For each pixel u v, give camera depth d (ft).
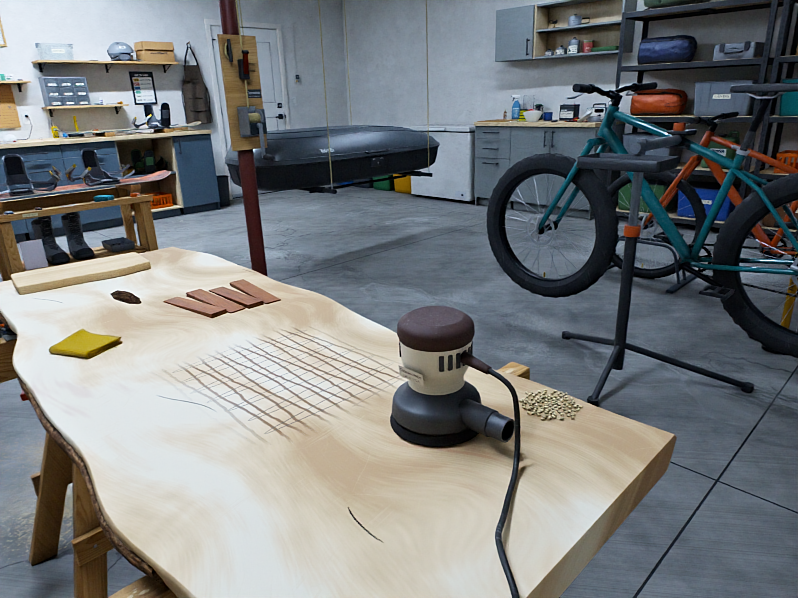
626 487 1.971
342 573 1.658
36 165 17.145
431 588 1.596
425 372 2.198
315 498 1.977
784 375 7.975
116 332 3.529
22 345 3.388
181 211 21.620
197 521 1.890
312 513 1.906
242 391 2.738
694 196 11.065
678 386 7.779
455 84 22.402
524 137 18.619
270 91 24.151
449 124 21.998
